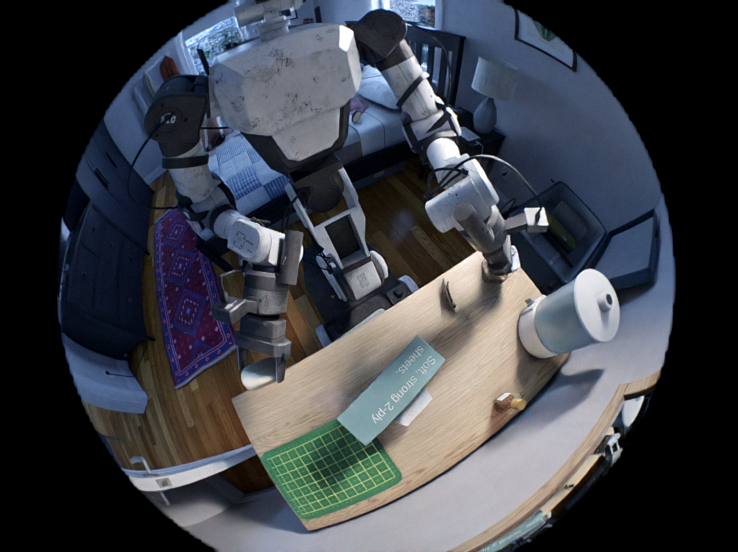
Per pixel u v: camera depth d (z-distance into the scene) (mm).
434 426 465
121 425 1018
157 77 1219
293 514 524
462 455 427
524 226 365
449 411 476
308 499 398
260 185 1204
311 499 398
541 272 717
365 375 529
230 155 1325
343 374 533
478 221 327
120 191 1426
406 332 565
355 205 640
